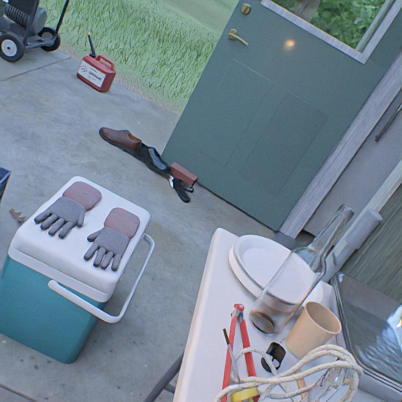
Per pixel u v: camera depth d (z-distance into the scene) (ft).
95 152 9.457
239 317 2.978
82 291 4.595
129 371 5.385
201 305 2.966
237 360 2.683
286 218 10.370
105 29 18.536
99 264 4.566
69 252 4.572
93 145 9.672
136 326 6.023
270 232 10.287
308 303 2.995
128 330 5.900
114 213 5.384
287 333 3.133
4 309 4.837
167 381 4.103
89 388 4.955
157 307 6.514
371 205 6.490
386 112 9.643
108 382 5.129
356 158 10.103
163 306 6.591
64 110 10.407
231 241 3.815
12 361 4.788
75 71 12.839
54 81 11.524
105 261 4.607
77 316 4.742
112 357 5.434
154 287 6.840
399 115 9.630
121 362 5.436
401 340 3.647
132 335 5.863
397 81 8.936
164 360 5.775
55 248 4.523
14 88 10.115
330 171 9.775
